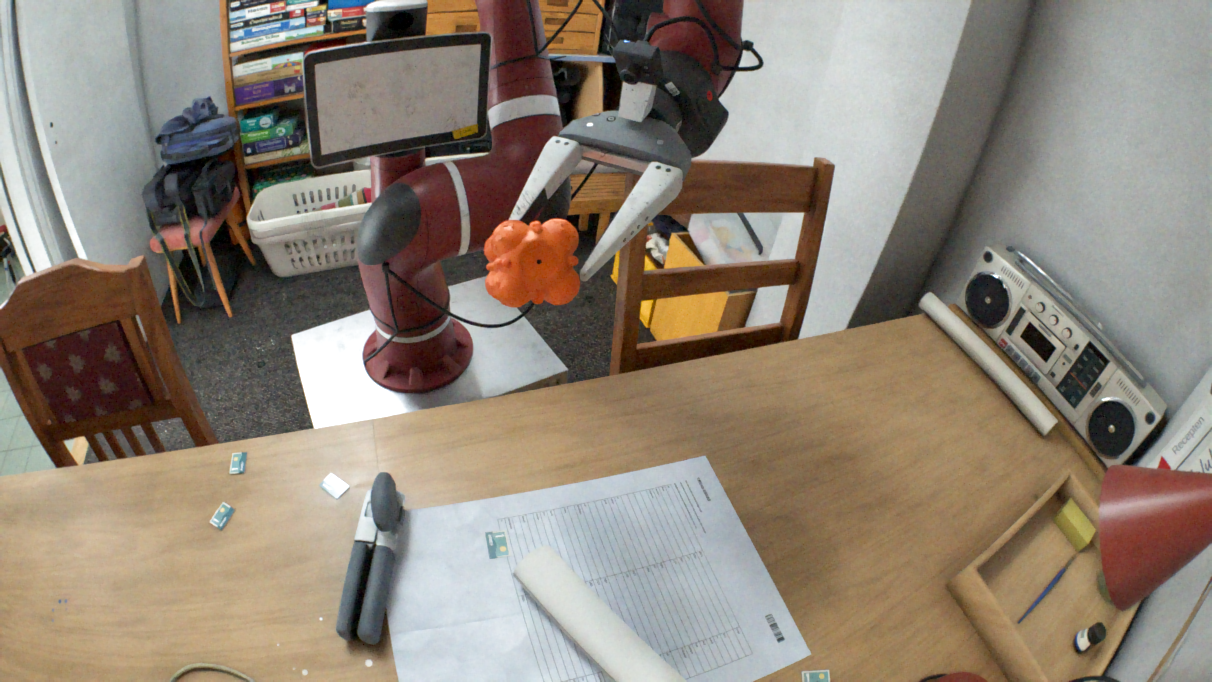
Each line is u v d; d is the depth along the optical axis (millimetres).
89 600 326
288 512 513
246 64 1621
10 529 316
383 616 442
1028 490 693
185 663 335
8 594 253
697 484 645
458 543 535
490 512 572
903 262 1161
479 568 517
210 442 691
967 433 782
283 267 1955
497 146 700
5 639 207
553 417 696
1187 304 579
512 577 516
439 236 640
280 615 419
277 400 1516
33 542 329
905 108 933
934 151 937
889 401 816
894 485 679
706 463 672
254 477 534
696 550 573
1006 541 552
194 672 333
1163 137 551
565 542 559
